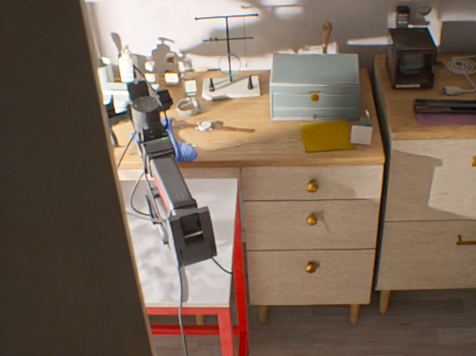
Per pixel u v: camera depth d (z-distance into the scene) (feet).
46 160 2.165
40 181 2.219
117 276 2.478
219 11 7.111
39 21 1.865
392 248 7.148
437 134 6.229
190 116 6.900
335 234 6.877
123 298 2.550
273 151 6.407
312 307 8.192
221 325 5.350
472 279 7.392
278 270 7.224
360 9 7.024
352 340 7.796
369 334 7.843
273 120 6.772
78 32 1.883
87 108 2.038
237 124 6.755
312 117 6.710
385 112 6.632
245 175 6.465
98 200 2.259
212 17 6.796
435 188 6.634
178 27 7.243
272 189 6.555
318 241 6.945
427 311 8.034
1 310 2.631
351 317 7.895
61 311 2.615
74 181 2.213
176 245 4.678
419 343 7.701
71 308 2.601
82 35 1.888
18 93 2.013
